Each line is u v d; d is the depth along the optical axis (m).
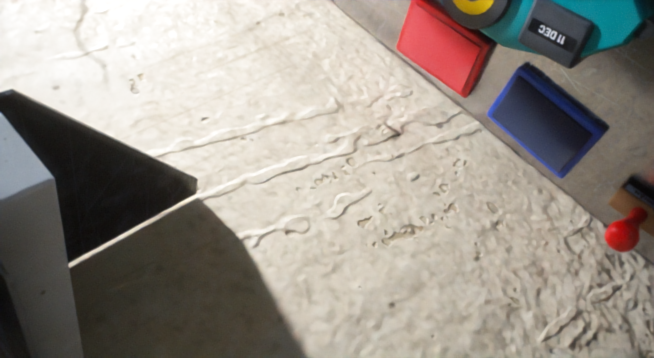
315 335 0.424
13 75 0.504
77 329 0.311
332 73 0.621
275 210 0.486
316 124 0.565
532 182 0.595
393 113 0.606
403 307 0.459
